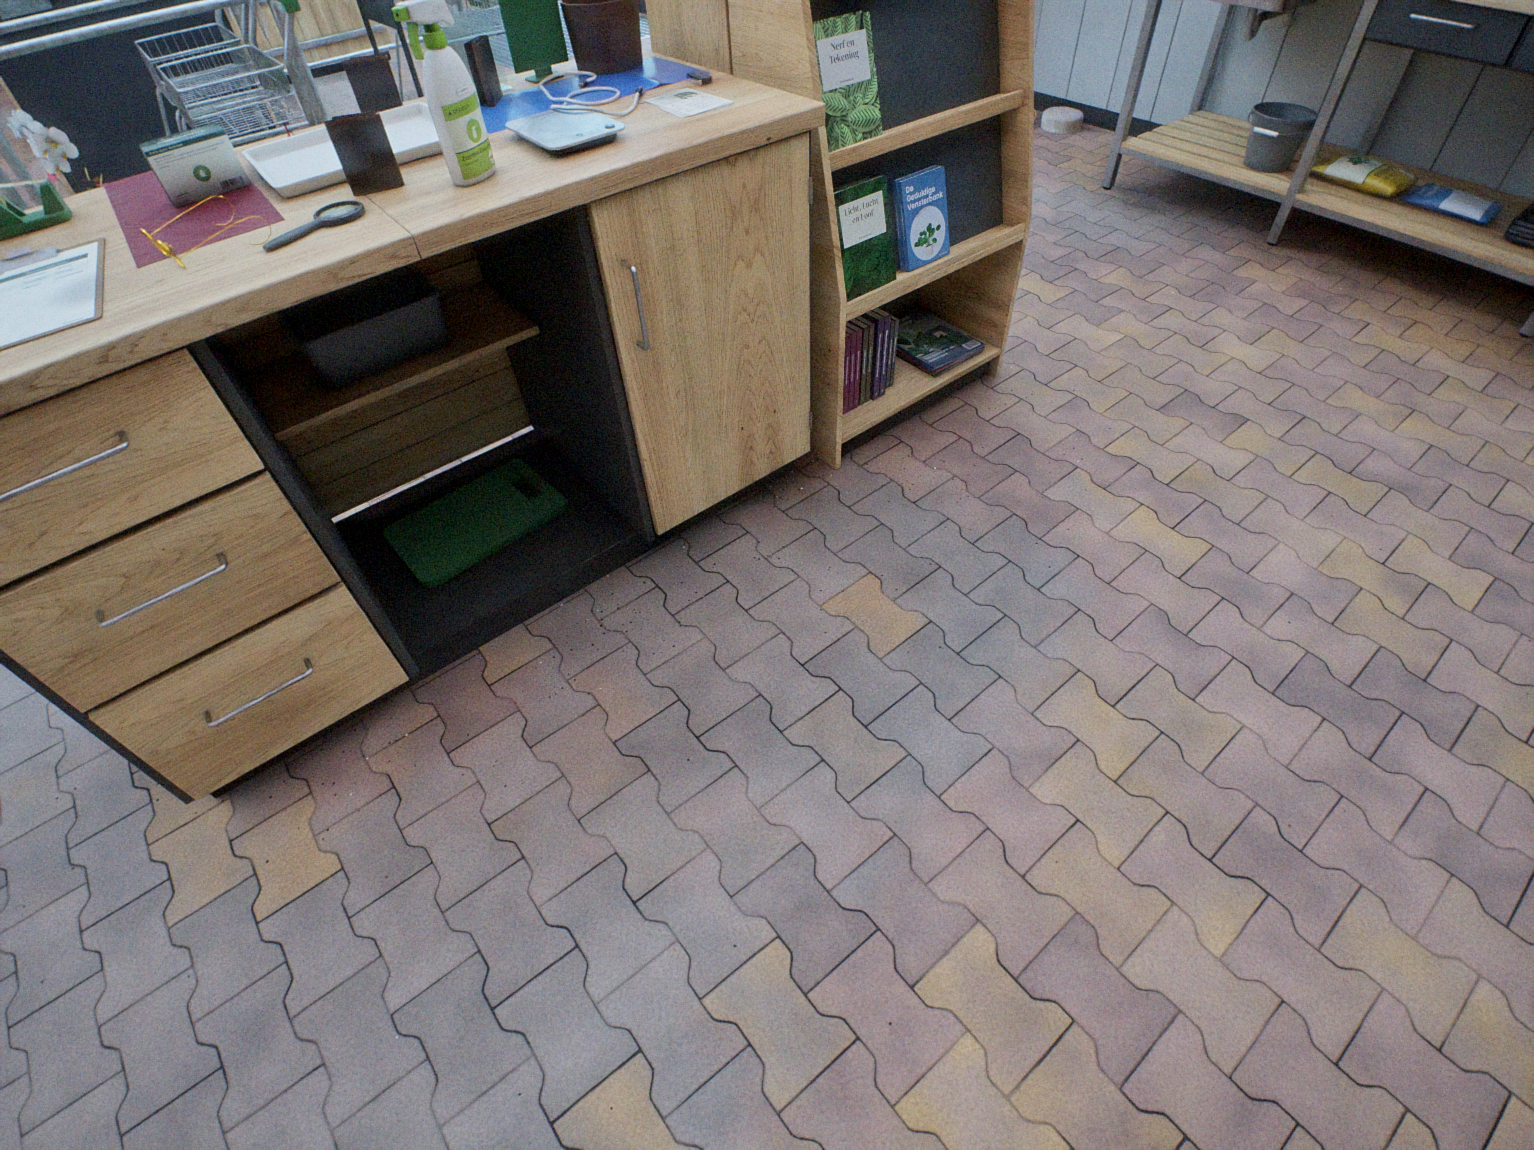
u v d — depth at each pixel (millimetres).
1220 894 1274
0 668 1735
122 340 912
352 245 1048
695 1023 1183
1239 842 1332
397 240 1055
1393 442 2058
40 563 998
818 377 1923
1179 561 1795
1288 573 1753
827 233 1628
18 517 951
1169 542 1838
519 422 2114
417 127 1395
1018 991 1191
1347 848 1312
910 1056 1138
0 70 3423
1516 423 2095
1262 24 3081
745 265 1493
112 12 3565
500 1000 1216
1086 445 2102
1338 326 2474
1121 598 1726
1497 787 1369
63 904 1344
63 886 1367
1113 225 3051
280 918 1318
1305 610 1677
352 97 4961
